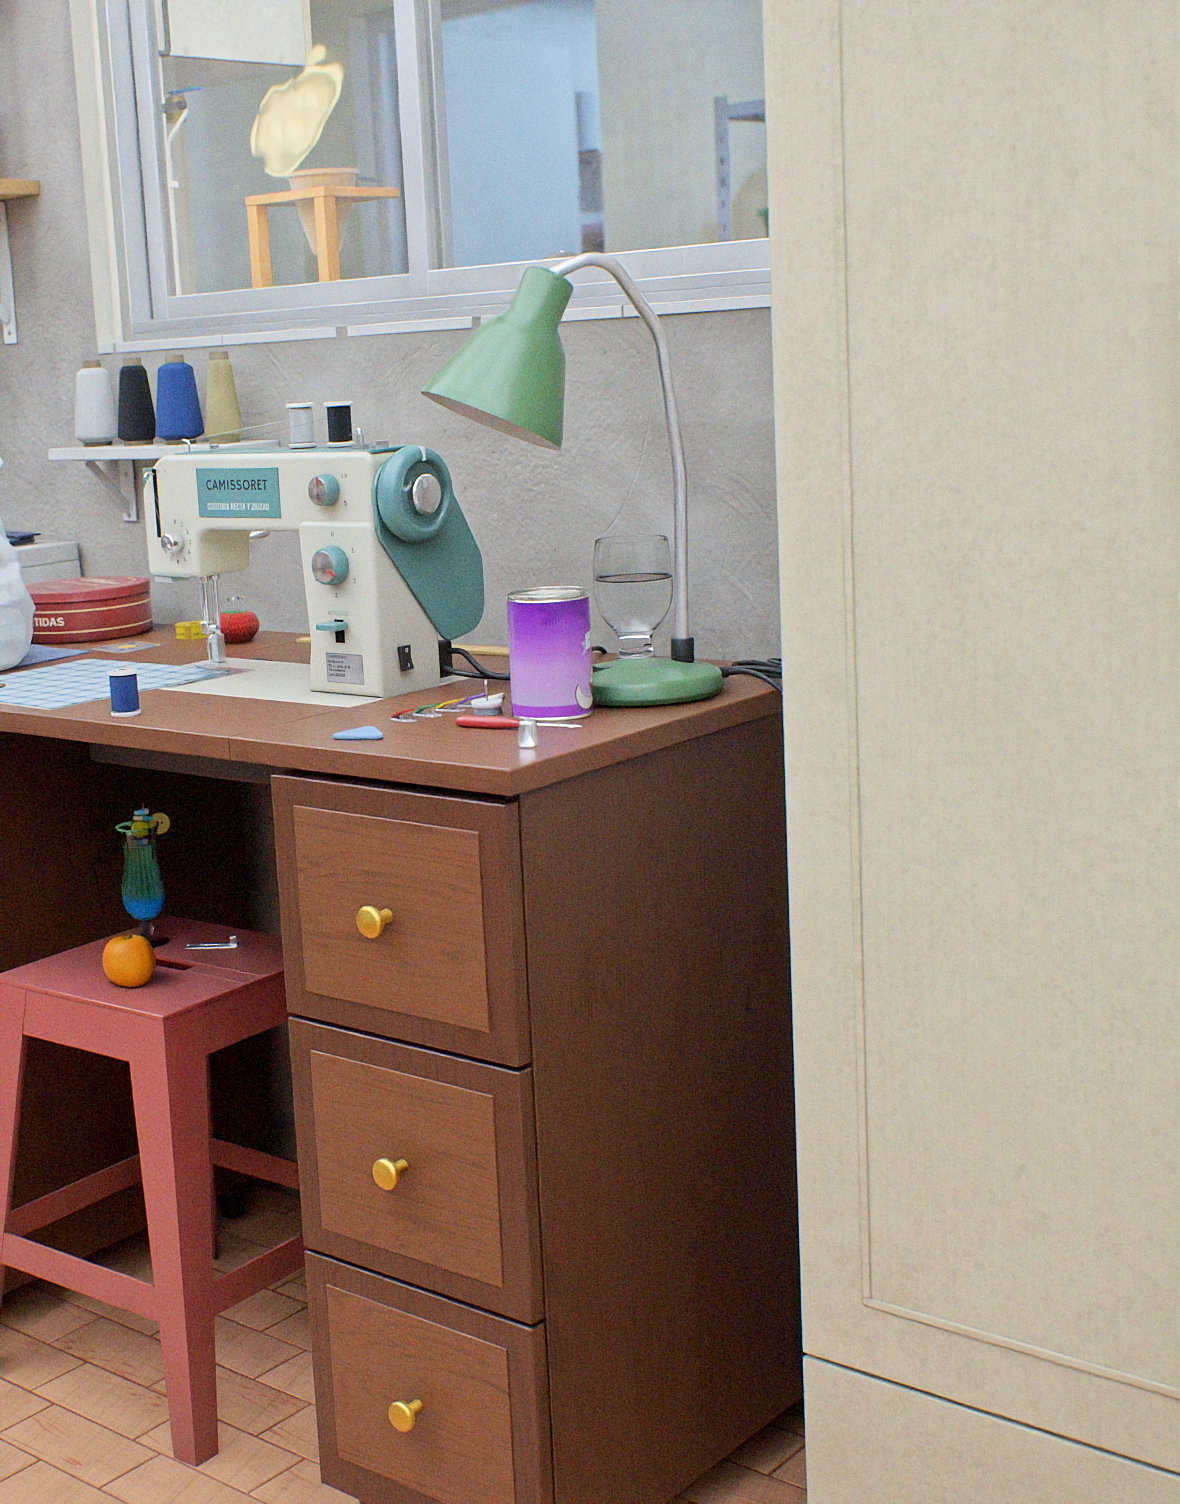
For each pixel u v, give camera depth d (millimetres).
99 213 2699
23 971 2241
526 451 2259
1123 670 1413
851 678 1555
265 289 2597
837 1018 1614
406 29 2339
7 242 2798
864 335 1505
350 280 2497
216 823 2570
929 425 1481
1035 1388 1548
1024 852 1484
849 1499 1680
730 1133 1904
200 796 2548
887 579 1524
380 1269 1814
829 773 1584
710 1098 1875
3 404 2868
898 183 1468
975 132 1423
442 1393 1783
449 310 2353
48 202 2733
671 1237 1842
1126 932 1442
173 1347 2078
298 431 2066
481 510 2316
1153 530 1383
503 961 1657
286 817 1803
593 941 1726
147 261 2736
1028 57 1389
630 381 2151
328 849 1771
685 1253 1861
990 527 1462
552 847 1676
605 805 1726
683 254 2138
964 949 1529
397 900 1725
